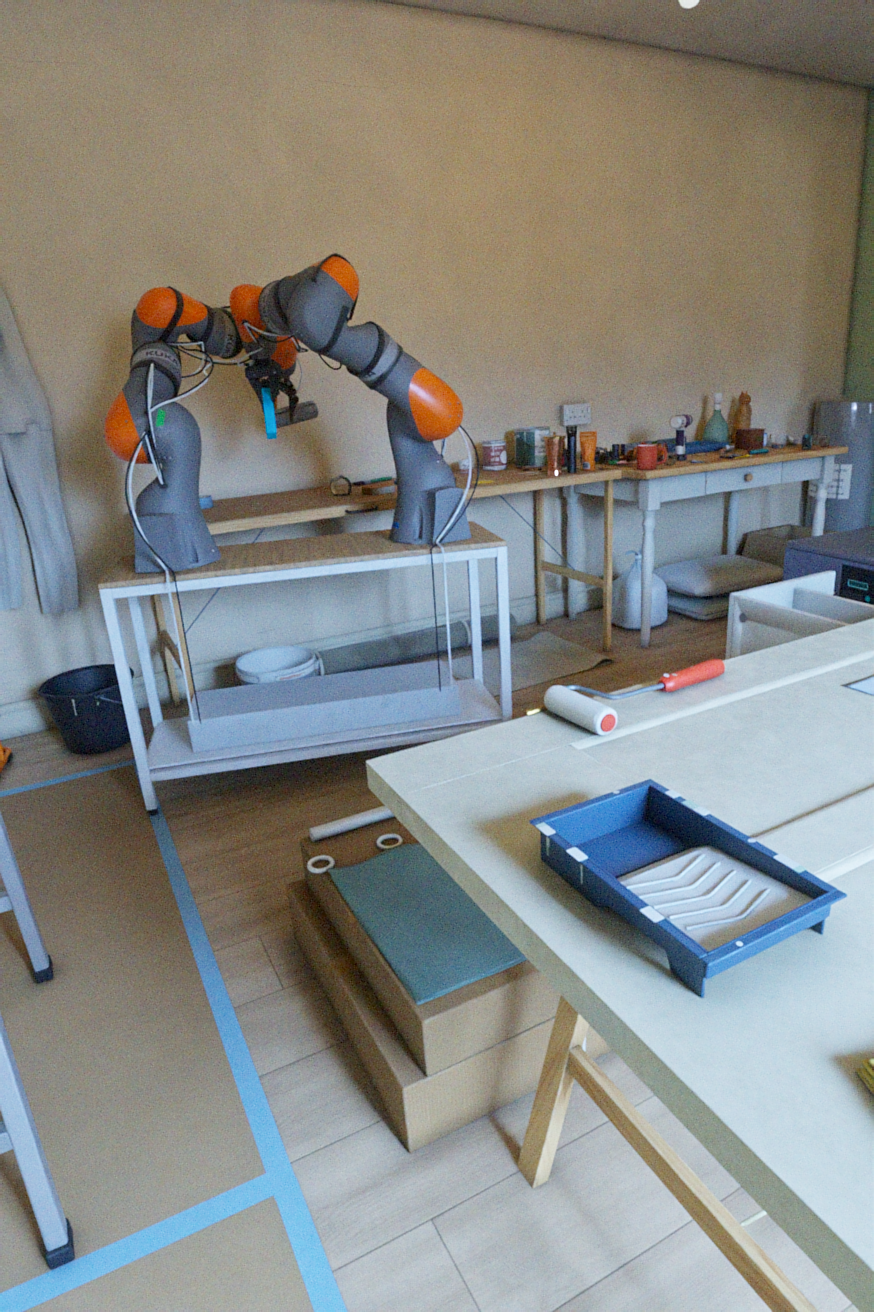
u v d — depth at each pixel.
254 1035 1.442
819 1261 0.389
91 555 2.796
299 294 1.849
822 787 0.791
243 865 1.973
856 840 0.690
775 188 3.729
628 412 3.700
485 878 0.673
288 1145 1.222
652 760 0.870
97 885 1.922
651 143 3.355
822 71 3.572
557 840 0.651
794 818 0.741
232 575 2.065
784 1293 0.760
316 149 2.753
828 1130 0.428
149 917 1.791
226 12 2.504
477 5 2.777
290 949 1.664
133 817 2.229
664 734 0.929
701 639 3.386
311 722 2.312
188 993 1.553
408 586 3.422
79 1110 1.300
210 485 2.919
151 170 2.541
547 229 3.247
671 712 0.973
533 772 0.848
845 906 0.616
